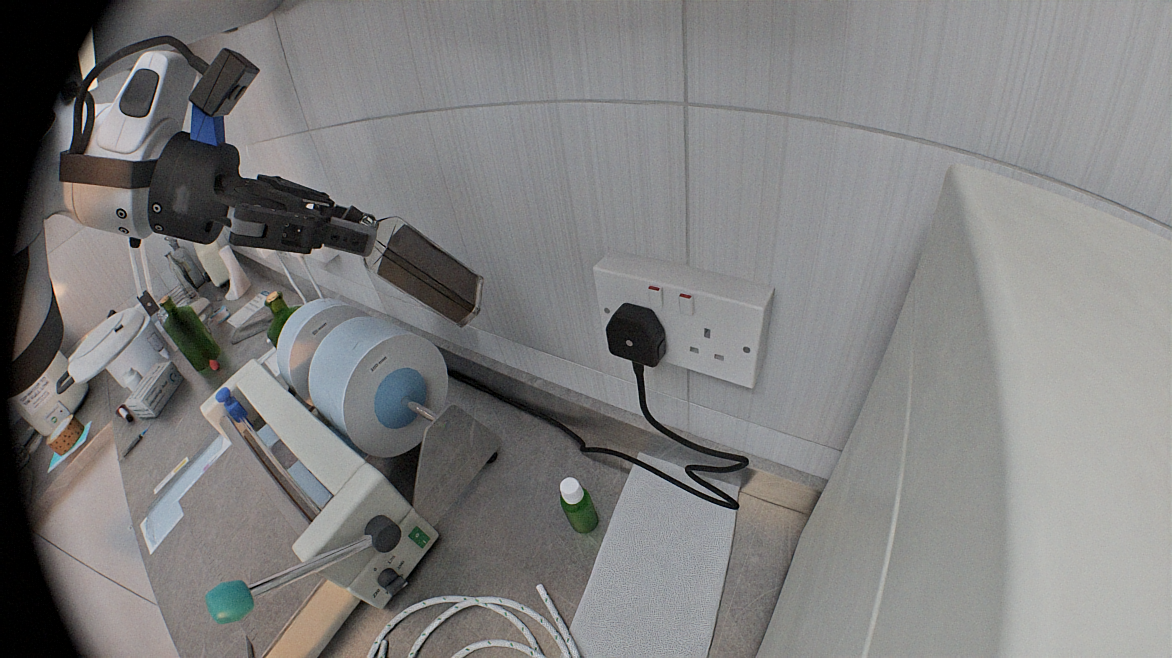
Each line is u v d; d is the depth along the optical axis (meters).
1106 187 0.166
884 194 0.244
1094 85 0.139
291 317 0.495
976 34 0.158
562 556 0.454
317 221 0.228
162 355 0.733
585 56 0.265
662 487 0.513
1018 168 0.191
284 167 0.568
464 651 0.362
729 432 0.471
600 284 0.365
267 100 0.466
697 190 0.303
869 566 0.125
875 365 0.330
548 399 0.570
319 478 0.355
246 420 0.434
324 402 0.431
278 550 0.354
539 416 0.598
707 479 0.516
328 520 0.321
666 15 0.225
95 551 0.527
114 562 0.578
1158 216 0.154
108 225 0.139
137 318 0.482
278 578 0.249
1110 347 0.073
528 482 0.526
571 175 0.342
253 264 1.018
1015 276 0.094
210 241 0.204
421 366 0.508
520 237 0.418
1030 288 0.090
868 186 0.246
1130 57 0.118
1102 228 0.123
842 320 0.318
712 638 0.382
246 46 0.403
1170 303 0.086
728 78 0.239
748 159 0.271
